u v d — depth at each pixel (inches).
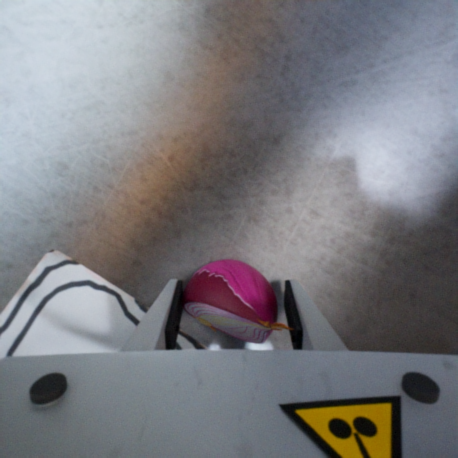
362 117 6.64
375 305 6.82
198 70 6.59
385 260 6.77
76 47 6.58
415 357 3.37
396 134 6.66
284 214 6.73
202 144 6.66
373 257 6.77
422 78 6.61
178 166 6.68
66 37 6.57
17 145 6.67
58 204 6.72
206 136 6.65
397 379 3.15
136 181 6.70
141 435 2.70
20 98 6.62
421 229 6.74
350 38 6.57
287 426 2.75
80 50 6.58
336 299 6.81
